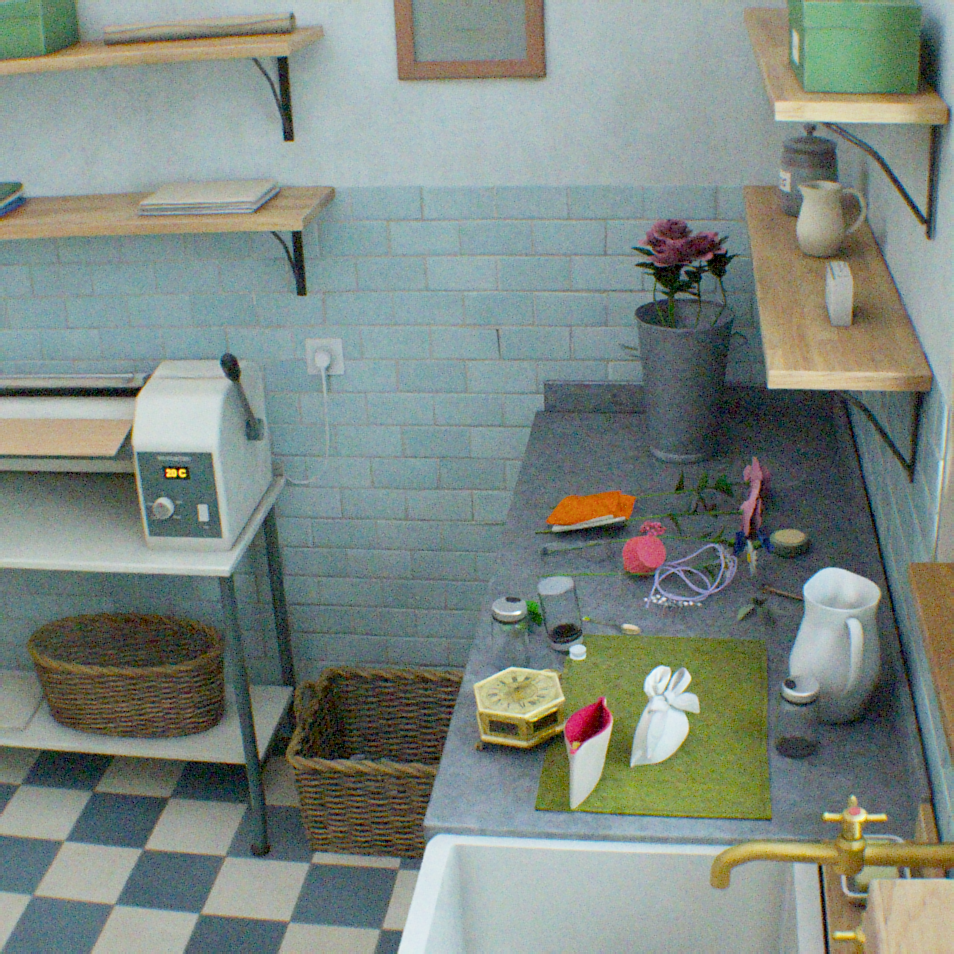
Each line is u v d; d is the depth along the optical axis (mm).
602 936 1890
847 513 2639
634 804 1882
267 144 2994
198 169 3035
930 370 1916
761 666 2174
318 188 2990
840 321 2066
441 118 2925
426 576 3377
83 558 2937
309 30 2784
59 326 3229
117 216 2871
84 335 3231
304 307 3135
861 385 1904
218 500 2896
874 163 2523
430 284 3076
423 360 3154
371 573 3393
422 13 2831
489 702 2005
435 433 3221
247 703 3087
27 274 3184
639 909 1863
